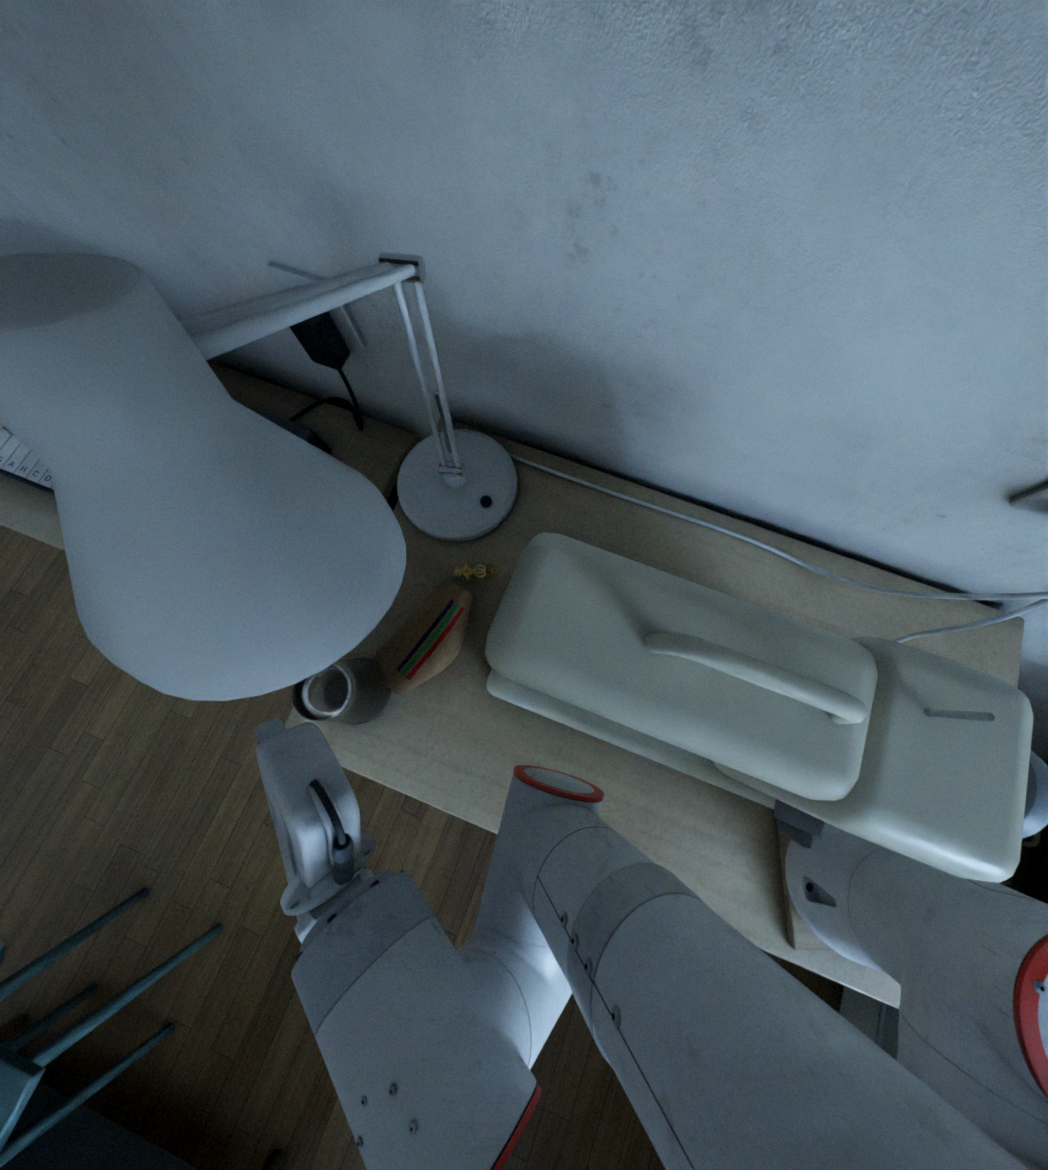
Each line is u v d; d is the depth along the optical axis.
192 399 0.122
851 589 0.541
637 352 0.392
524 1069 0.217
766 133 0.227
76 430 0.107
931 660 0.255
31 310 0.093
